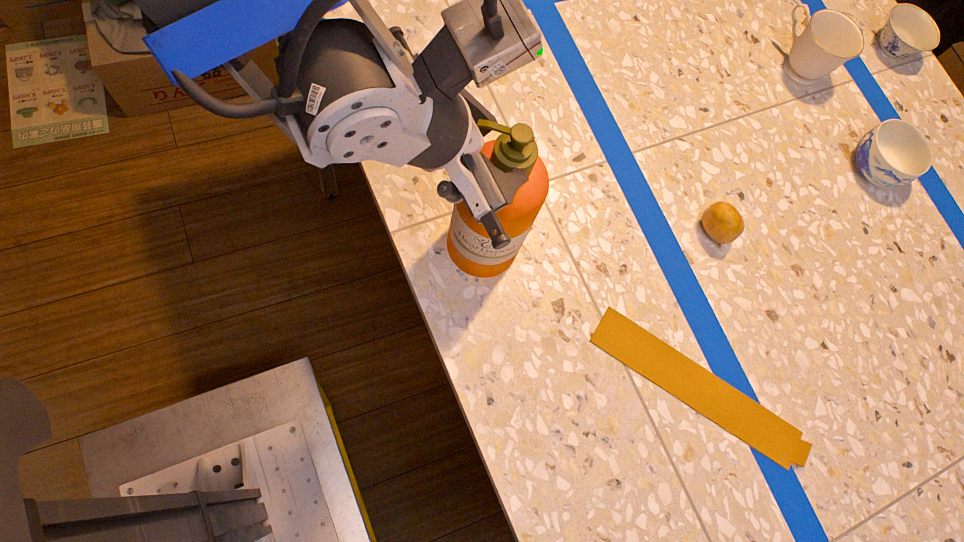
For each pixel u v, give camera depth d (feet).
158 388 4.186
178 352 4.284
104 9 4.205
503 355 2.127
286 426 2.768
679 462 2.111
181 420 2.729
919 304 2.499
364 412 4.372
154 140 4.756
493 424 2.045
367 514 3.751
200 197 4.672
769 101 2.709
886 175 2.530
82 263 4.364
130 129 4.751
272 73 4.845
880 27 2.996
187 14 0.862
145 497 1.332
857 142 2.723
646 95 2.600
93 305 4.286
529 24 1.058
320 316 4.538
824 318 2.397
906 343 2.427
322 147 1.018
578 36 2.640
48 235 4.385
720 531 2.058
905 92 2.880
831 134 2.711
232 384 2.816
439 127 1.182
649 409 2.154
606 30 2.678
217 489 2.616
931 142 2.805
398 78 0.988
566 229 2.327
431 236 2.224
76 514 1.004
